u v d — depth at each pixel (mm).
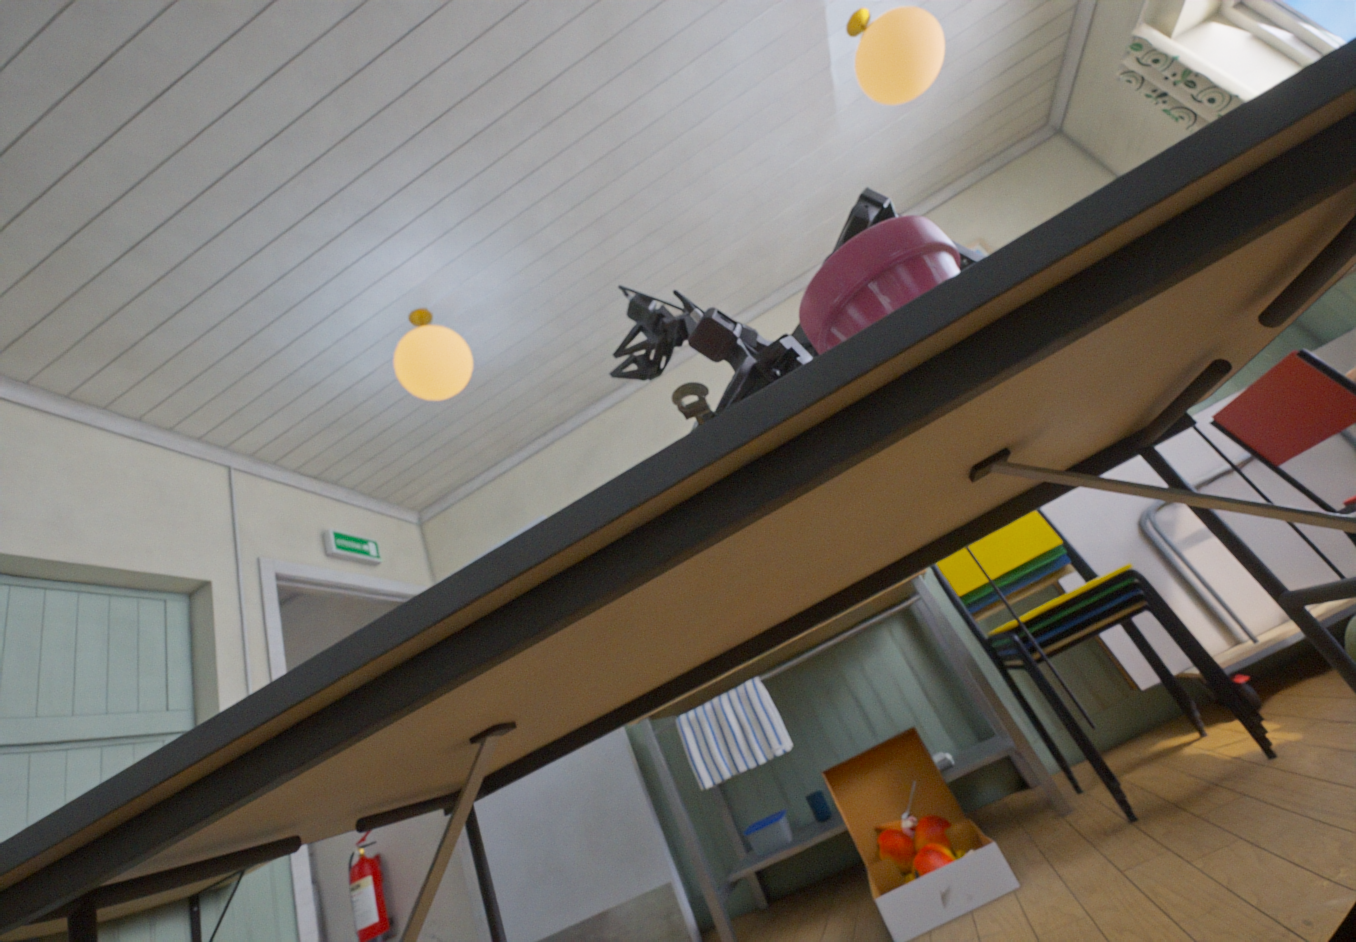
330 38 1658
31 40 1412
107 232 1824
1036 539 2162
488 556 384
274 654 2459
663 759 2338
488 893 942
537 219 2421
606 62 2019
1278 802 1290
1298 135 315
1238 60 2258
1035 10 2557
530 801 2807
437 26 1738
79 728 1878
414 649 407
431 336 2343
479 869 958
